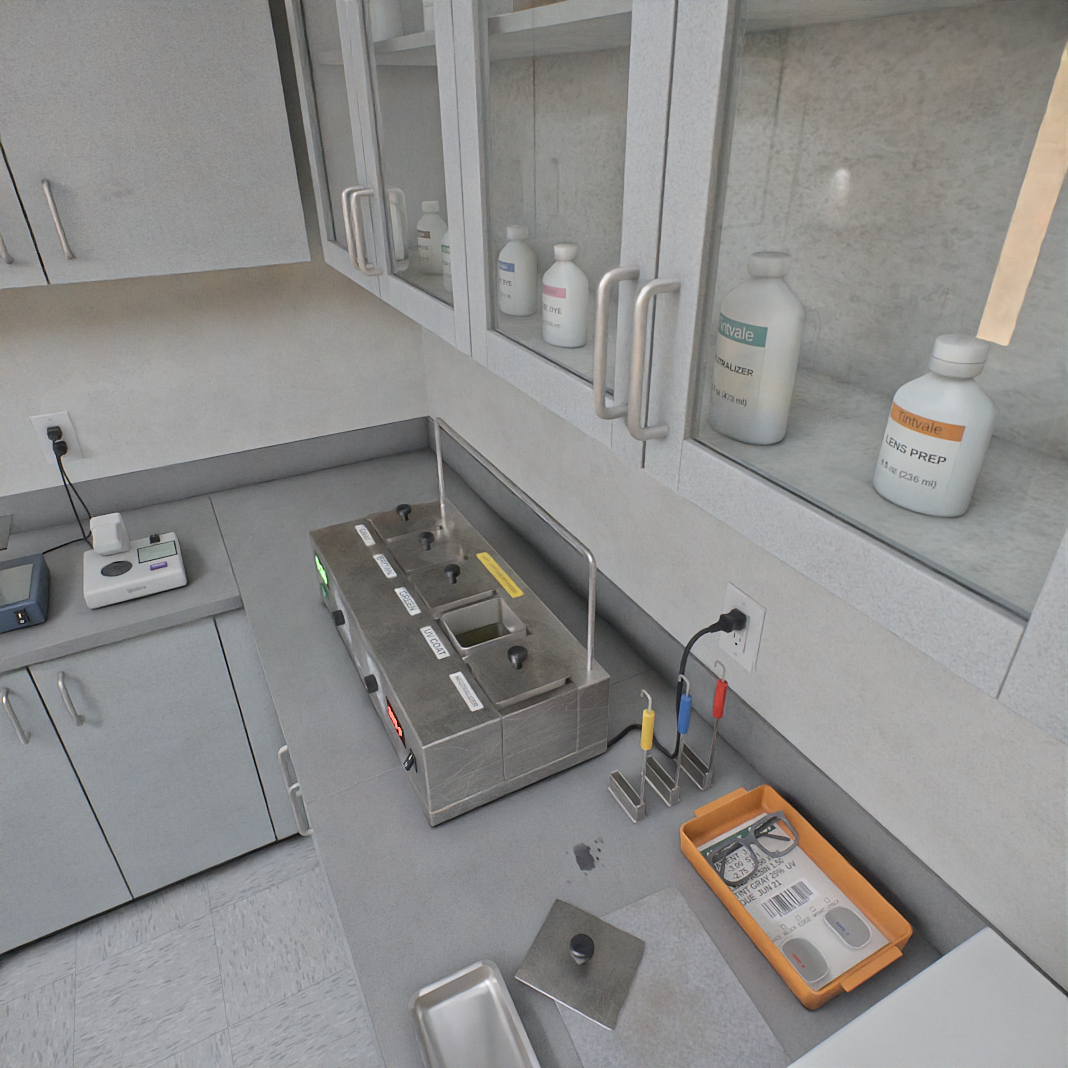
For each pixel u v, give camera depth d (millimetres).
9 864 1644
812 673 1002
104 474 1870
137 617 1524
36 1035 1681
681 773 1154
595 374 631
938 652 436
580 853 1033
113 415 1820
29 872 1676
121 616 1527
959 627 420
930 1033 576
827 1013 854
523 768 1099
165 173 1391
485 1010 858
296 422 2040
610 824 1074
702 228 525
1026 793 765
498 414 1748
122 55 1290
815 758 1040
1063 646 371
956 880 873
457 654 1147
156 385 1835
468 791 1063
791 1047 824
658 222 567
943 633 430
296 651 1422
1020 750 758
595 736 1147
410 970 899
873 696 915
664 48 516
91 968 1805
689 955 909
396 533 1447
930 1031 577
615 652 1407
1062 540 359
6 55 1225
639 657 1394
